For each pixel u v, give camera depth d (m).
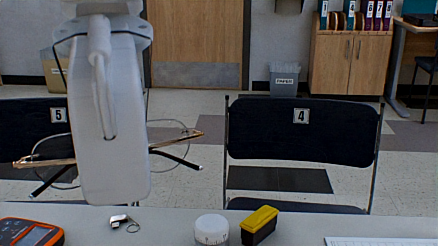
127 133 0.203
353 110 1.349
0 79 4.280
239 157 1.439
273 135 1.419
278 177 2.509
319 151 1.409
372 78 3.685
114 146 0.204
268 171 2.580
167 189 2.377
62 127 1.410
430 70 3.212
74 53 0.218
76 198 2.288
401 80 4.005
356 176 2.521
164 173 2.555
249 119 1.407
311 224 0.812
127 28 0.267
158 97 3.955
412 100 3.876
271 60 4.037
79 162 0.204
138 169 0.213
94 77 0.184
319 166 2.642
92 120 0.196
